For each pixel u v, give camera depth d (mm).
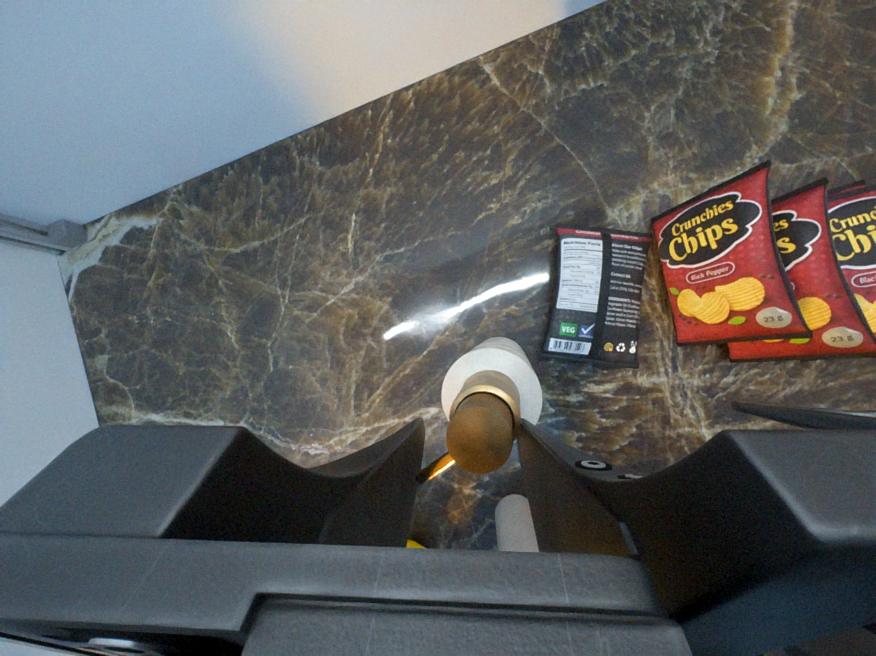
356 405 433
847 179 383
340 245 446
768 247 292
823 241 286
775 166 392
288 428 442
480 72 437
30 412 408
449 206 433
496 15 392
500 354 168
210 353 460
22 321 430
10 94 307
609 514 55
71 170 401
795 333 290
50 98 321
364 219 444
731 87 401
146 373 469
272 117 424
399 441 102
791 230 299
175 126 392
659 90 411
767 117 395
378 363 433
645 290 401
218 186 470
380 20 354
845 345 287
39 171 389
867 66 386
